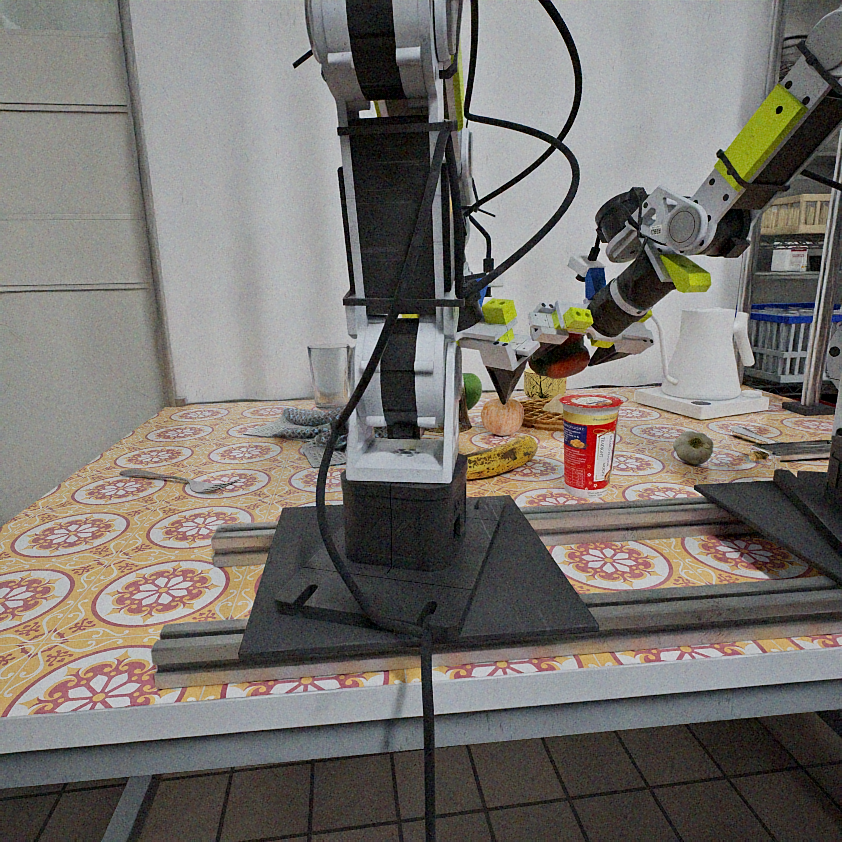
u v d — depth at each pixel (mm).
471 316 655
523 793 1125
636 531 572
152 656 375
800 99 511
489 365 658
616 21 1137
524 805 1100
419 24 314
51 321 1285
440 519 423
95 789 1152
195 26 1069
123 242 1260
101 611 473
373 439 495
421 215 337
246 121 1102
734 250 623
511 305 636
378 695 385
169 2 1054
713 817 1069
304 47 1086
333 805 1108
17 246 1230
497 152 1174
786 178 581
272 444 918
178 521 641
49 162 1212
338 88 348
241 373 1236
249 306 1193
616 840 1030
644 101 1167
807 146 551
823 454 790
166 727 375
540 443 897
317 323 1216
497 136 1167
